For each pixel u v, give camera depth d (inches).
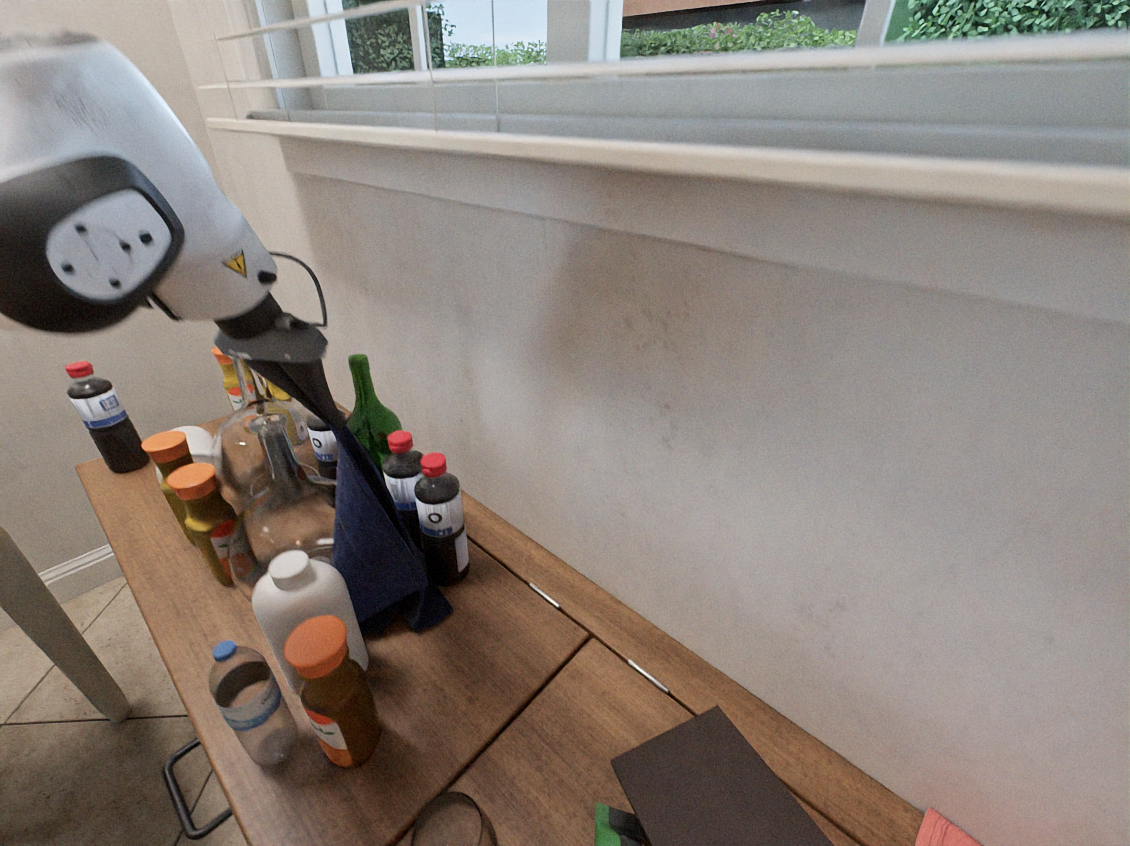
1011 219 11.56
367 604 25.08
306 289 42.33
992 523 14.65
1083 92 11.61
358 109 30.69
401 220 29.05
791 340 16.55
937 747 18.65
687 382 19.96
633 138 15.52
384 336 36.01
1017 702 16.10
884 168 9.55
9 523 43.39
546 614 27.62
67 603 48.09
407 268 30.56
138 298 11.98
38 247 9.97
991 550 14.93
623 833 17.87
